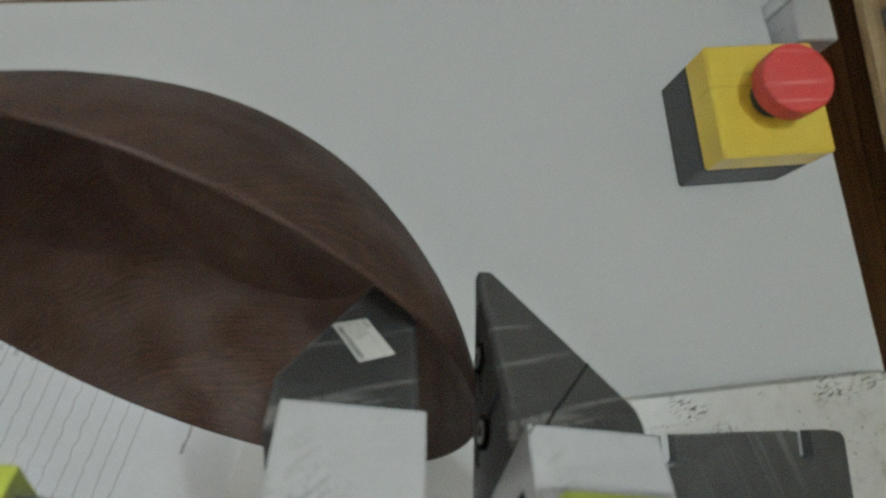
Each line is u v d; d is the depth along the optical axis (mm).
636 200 379
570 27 399
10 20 359
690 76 359
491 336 132
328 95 371
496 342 129
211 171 102
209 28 372
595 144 384
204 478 320
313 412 91
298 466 85
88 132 98
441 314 131
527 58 391
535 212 370
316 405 92
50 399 319
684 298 369
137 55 363
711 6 414
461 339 140
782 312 374
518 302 146
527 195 372
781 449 333
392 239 129
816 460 334
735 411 343
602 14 403
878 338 1287
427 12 390
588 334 358
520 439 100
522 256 364
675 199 382
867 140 1382
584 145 383
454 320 141
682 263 374
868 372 358
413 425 93
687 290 370
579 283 364
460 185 368
